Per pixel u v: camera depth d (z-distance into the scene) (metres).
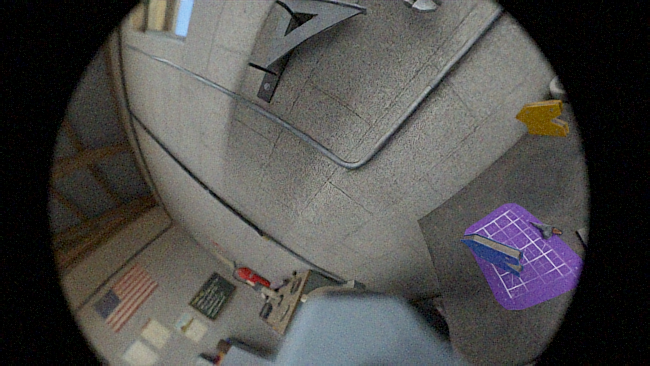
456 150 0.233
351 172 0.367
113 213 0.981
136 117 0.471
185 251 1.626
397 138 0.276
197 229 1.252
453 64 0.127
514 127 0.133
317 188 0.433
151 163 0.815
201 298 1.378
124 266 0.873
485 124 0.169
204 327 1.155
